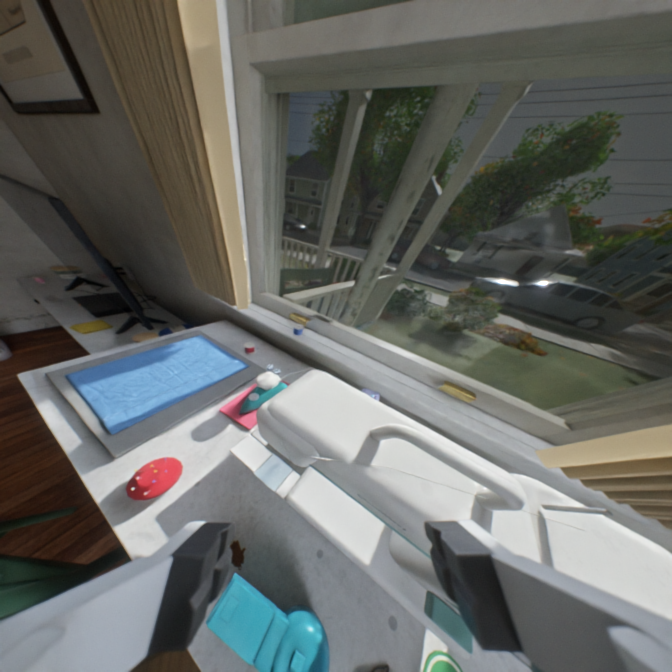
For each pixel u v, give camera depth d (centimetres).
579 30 16.8
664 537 35.3
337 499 26.7
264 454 29.9
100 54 38.0
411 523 12.6
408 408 50.6
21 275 114.0
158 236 71.0
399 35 21.3
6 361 108.5
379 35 22.0
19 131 81.5
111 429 33.3
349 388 20.9
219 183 32.5
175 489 29.3
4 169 90.7
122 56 27.5
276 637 19.0
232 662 19.2
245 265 49.1
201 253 47.8
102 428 33.4
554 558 11.9
